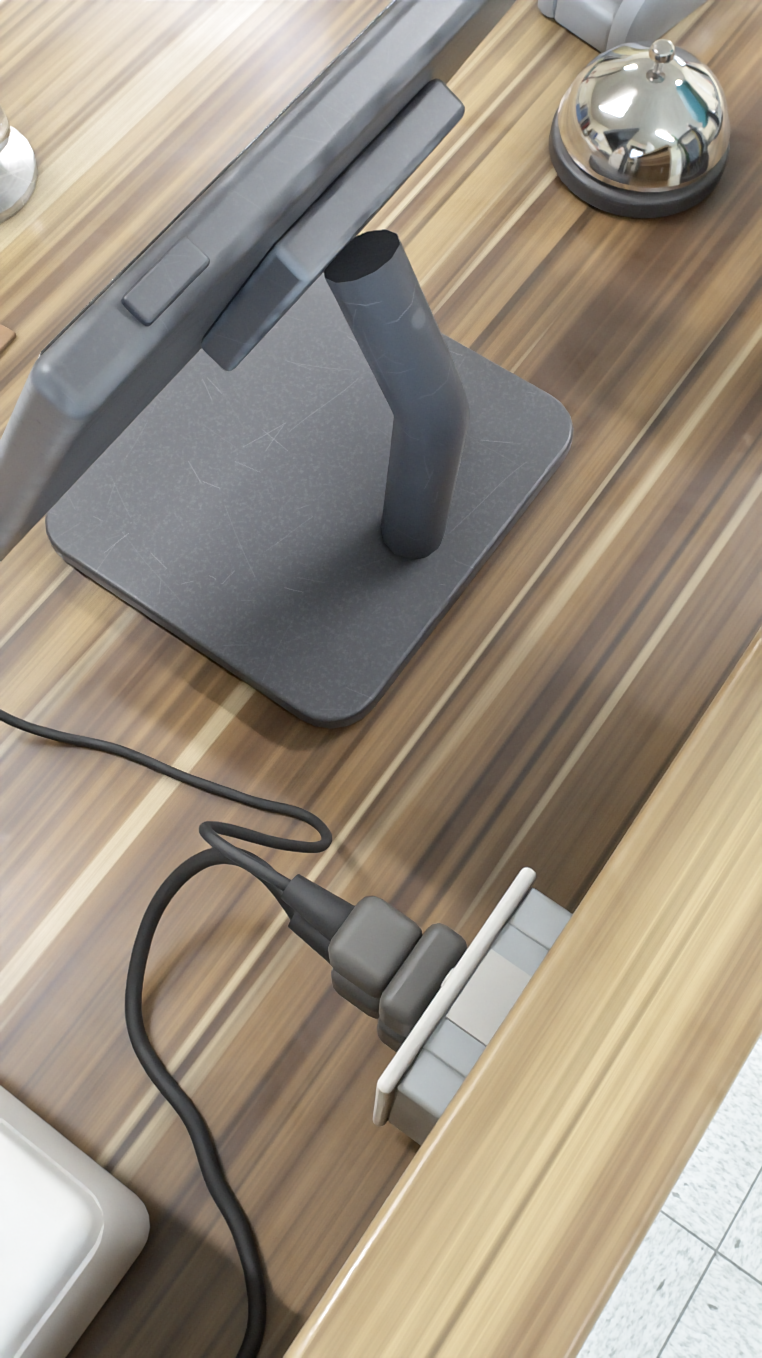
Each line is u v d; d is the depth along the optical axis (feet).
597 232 1.963
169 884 1.427
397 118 1.197
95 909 1.542
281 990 1.507
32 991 1.503
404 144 1.194
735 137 2.043
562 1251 0.895
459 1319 0.878
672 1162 0.919
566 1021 0.957
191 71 2.087
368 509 1.717
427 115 1.207
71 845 1.573
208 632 1.643
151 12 2.139
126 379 0.906
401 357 1.336
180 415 1.776
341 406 1.783
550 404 1.786
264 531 1.703
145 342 0.902
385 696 1.656
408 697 1.656
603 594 1.718
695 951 0.979
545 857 1.574
